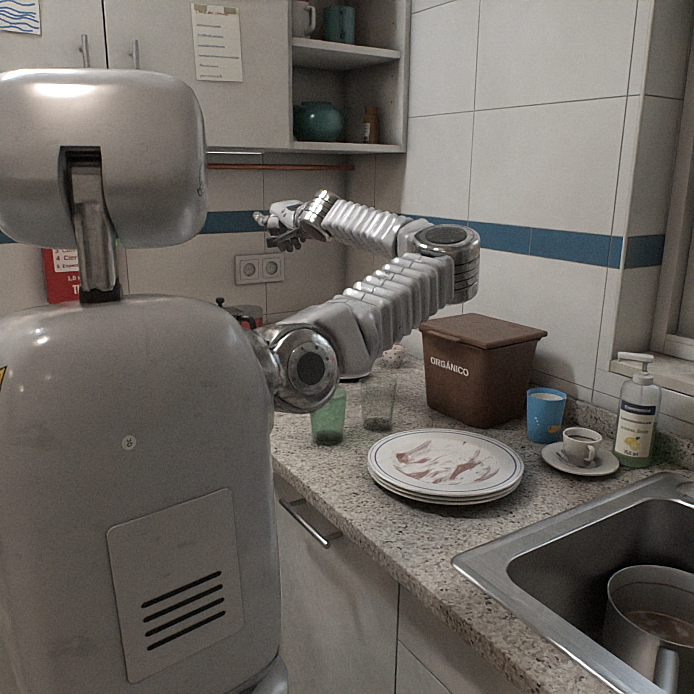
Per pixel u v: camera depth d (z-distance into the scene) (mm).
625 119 1135
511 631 712
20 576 463
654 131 1141
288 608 1293
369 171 1837
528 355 1283
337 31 1554
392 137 1692
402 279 783
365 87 1764
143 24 1248
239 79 1375
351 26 1564
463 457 1103
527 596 767
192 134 527
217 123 1374
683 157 1181
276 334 651
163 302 531
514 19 1315
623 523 980
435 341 1314
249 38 1367
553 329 1342
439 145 1567
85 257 525
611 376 1236
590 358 1271
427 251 839
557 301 1323
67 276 1543
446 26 1488
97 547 474
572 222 1263
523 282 1396
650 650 856
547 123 1281
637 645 869
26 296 1549
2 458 444
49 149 490
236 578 557
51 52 1176
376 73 1712
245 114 1402
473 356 1231
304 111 1606
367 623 1014
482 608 749
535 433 1208
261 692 597
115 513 479
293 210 1173
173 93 528
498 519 943
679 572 986
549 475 1082
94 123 503
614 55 1134
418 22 1569
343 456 1148
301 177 1869
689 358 1226
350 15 1554
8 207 499
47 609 466
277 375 631
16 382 442
